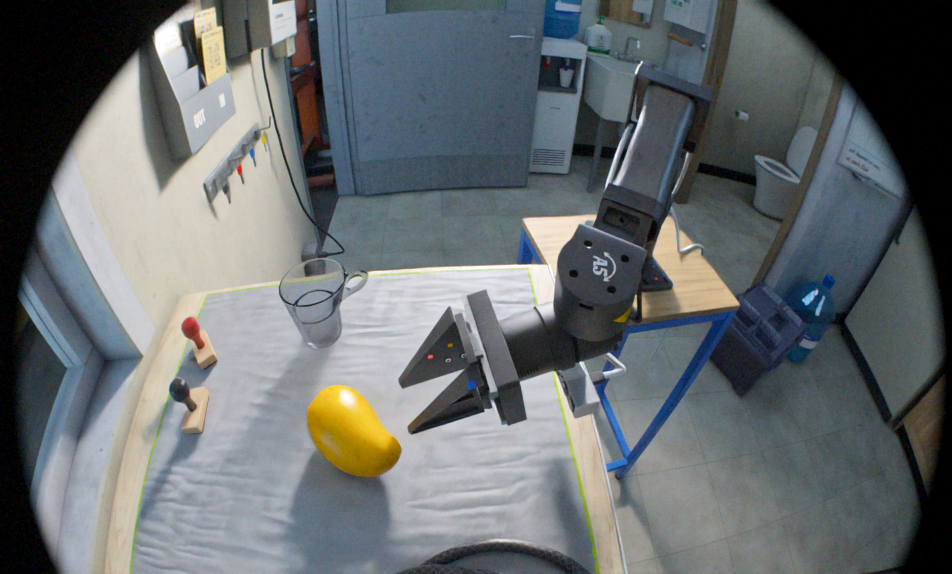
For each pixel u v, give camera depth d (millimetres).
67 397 383
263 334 536
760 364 1412
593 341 351
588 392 411
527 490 425
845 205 1247
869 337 1612
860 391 1641
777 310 1535
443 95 1923
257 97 790
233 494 400
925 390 1266
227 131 681
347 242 2097
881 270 1439
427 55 1714
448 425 467
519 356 349
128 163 382
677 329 1813
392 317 559
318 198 2384
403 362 516
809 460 1406
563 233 812
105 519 344
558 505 416
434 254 2042
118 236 396
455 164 2291
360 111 1922
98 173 318
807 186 1289
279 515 392
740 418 1535
